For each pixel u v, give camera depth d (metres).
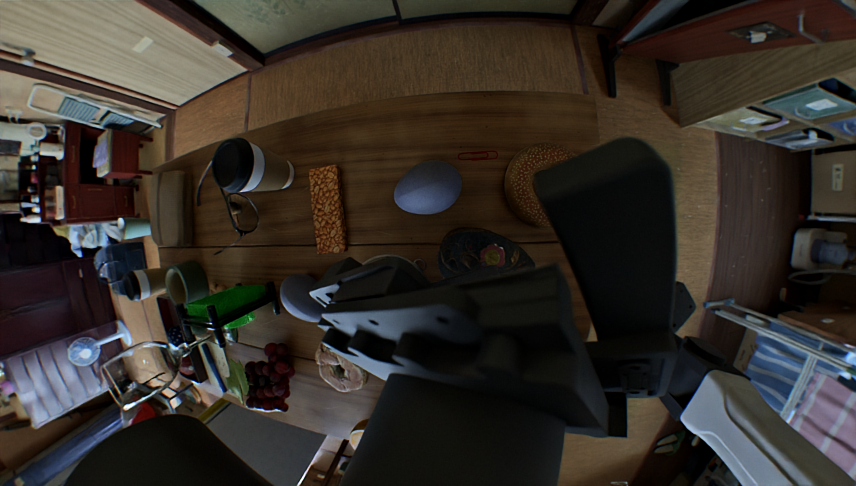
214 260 0.369
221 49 0.778
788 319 0.444
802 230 0.497
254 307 0.300
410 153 0.283
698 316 0.785
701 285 0.768
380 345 0.059
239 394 0.327
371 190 0.298
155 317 1.543
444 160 0.277
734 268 0.707
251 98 1.066
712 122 0.601
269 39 0.880
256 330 0.370
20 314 0.801
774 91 0.266
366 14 0.825
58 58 0.384
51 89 0.476
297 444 0.701
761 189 0.611
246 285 0.340
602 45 0.705
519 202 0.240
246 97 1.071
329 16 0.809
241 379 0.325
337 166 0.293
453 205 0.283
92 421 1.332
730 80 0.405
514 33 0.802
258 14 0.704
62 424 1.049
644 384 0.051
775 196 0.584
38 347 0.912
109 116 0.883
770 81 0.268
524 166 0.232
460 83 0.884
